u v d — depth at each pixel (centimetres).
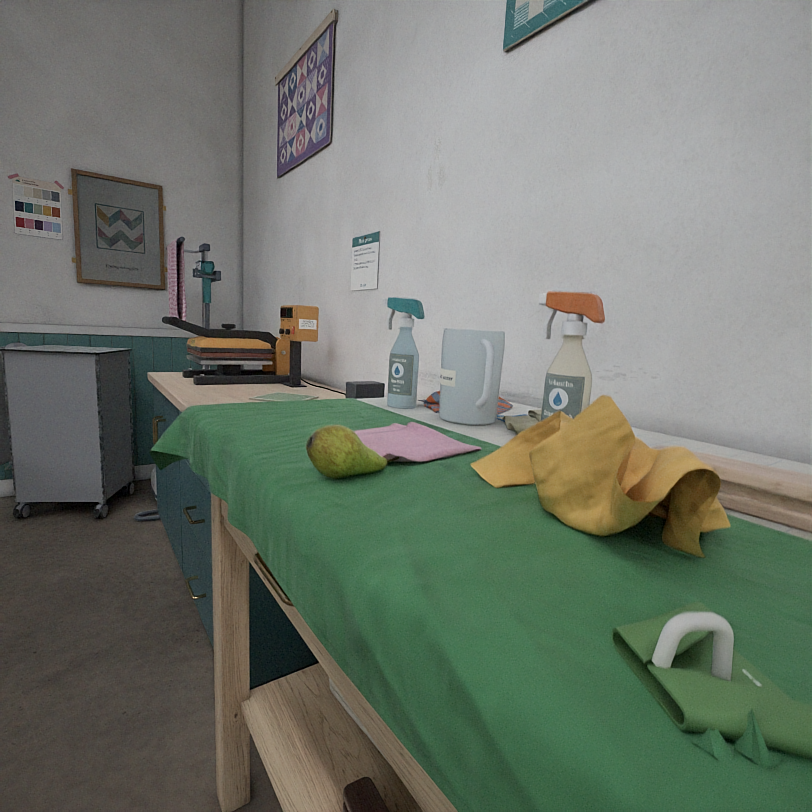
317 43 204.9
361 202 183.2
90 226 264.4
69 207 258.5
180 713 125.3
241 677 96.4
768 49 74.9
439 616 27.6
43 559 198.8
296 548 41.8
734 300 80.8
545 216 112.4
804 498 43.5
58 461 234.7
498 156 123.7
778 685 23.2
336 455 48.4
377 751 87.7
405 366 97.9
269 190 267.0
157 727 120.5
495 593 30.3
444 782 25.4
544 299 68.9
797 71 72.0
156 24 266.8
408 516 42.1
